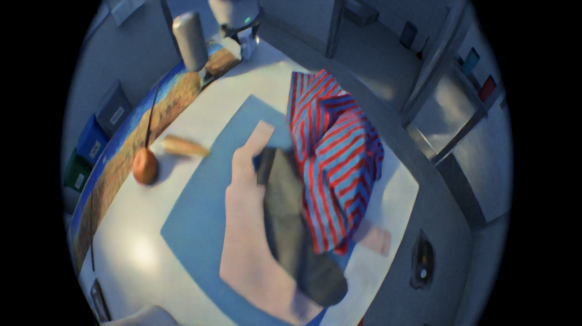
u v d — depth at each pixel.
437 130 0.996
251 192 0.264
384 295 0.820
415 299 0.783
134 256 0.217
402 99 1.462
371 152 0.255
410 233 0.966
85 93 0.544
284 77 0.388
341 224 0.241
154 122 0.331
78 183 0.624
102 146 0.845
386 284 0.846
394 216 0.276
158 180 0.279
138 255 0.219
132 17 0.669
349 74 1.506
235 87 0.371
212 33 1.756
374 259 0.248
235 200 0.259
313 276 0.233
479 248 0.744
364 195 0.254
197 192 0.276
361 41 1.818
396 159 0.322
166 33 1.070
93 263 0.174
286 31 1.741
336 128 0.278
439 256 0.884
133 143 0.308
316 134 0.289
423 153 1.226
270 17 1.759
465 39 0.434
